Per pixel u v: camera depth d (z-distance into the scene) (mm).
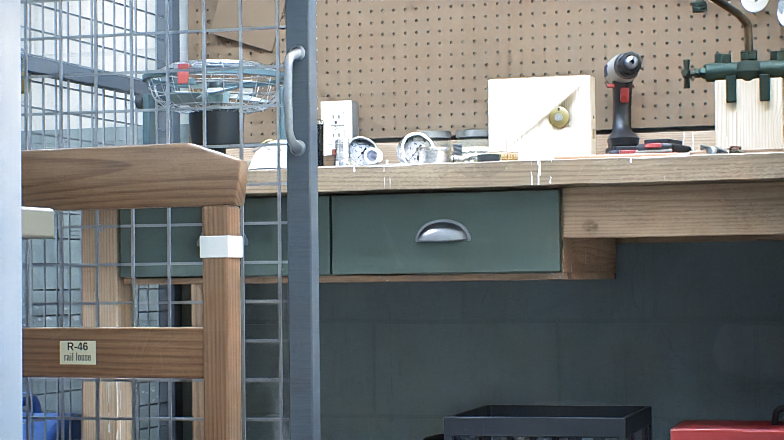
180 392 4135
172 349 2180
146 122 3735
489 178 3261
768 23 3734
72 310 4242
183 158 2175
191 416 4139
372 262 3384
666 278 3809
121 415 3547
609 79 3748
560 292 3879
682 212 3219
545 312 3888
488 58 3919
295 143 2332
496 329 3921
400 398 3985
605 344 3846
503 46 3909
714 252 3779
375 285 4010
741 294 3760
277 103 2382
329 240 3412
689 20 3785
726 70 3376
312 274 2353
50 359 2244
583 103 3528
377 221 3383
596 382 3849
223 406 2141
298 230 2355
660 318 3811
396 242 3370
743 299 3758
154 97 3680
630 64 3603
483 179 3265
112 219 3548
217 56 4118
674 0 3796
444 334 3957
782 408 3276
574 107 3533
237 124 3672
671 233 3224
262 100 3738
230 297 2148
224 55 4113
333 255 3408
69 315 3699
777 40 3728
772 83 3343
